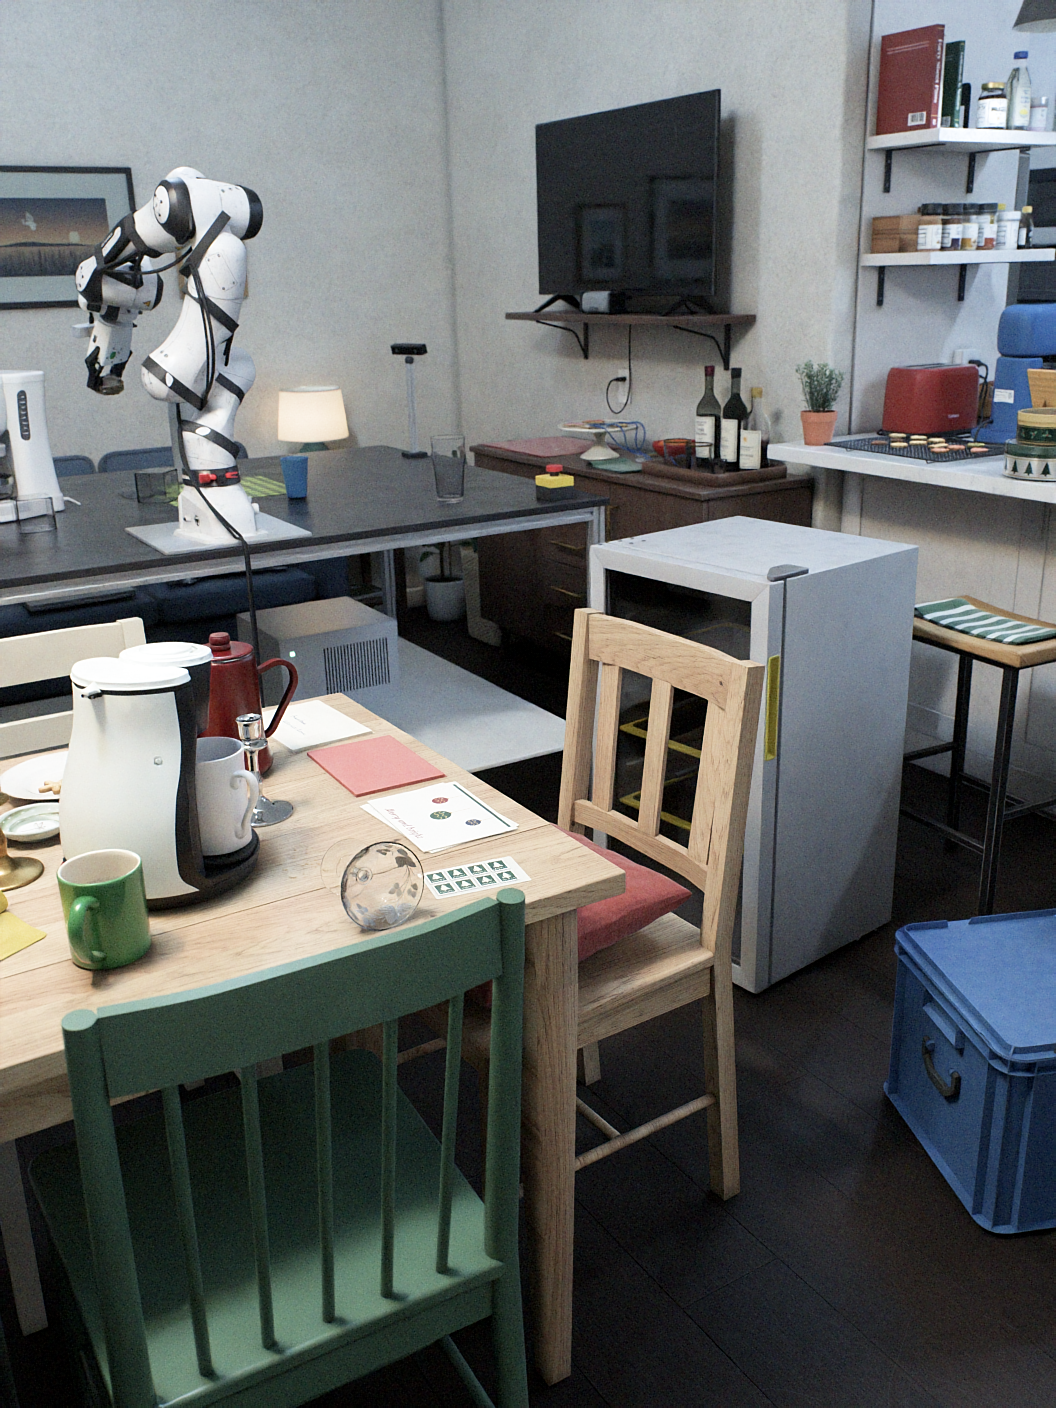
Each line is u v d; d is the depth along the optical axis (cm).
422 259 521.9
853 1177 206.1
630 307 433.4
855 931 273.9
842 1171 207.5
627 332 437.5
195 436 268.2
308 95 480.7
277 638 349.9
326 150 489.7
